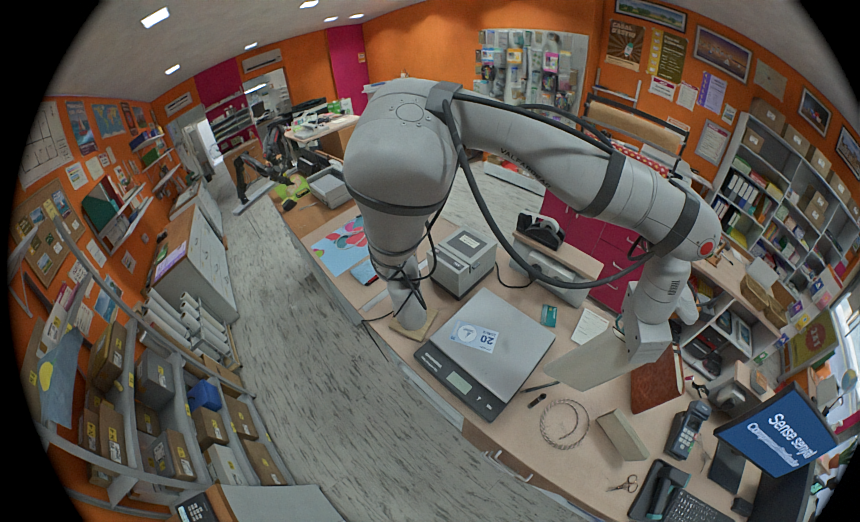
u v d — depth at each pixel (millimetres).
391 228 254
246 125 3553
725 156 1400
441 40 3055
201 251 1635
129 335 458
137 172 1184
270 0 1075
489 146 207
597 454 489
